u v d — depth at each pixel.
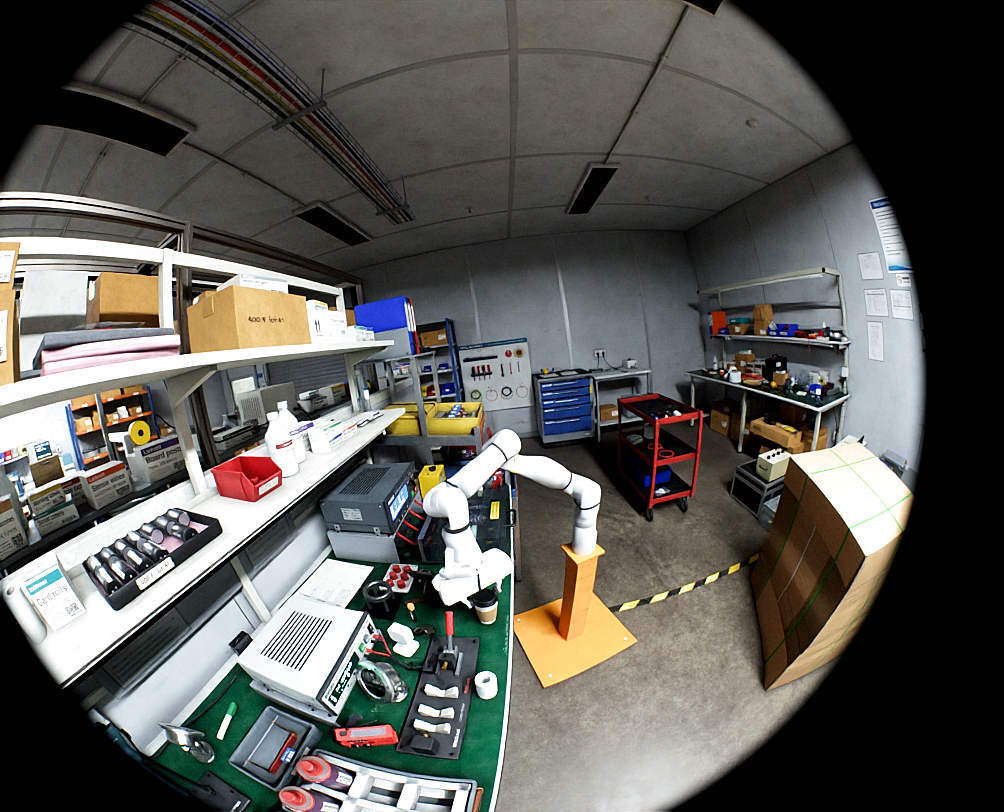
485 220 3.278
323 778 0.124
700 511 1.687
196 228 0.689
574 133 1.520
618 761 0.280
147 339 0.329
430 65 0.904
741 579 0.887
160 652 0.260
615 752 0.336
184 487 0.567
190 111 0.672
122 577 0.200
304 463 0.826
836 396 0.928
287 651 0.432
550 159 1.922
